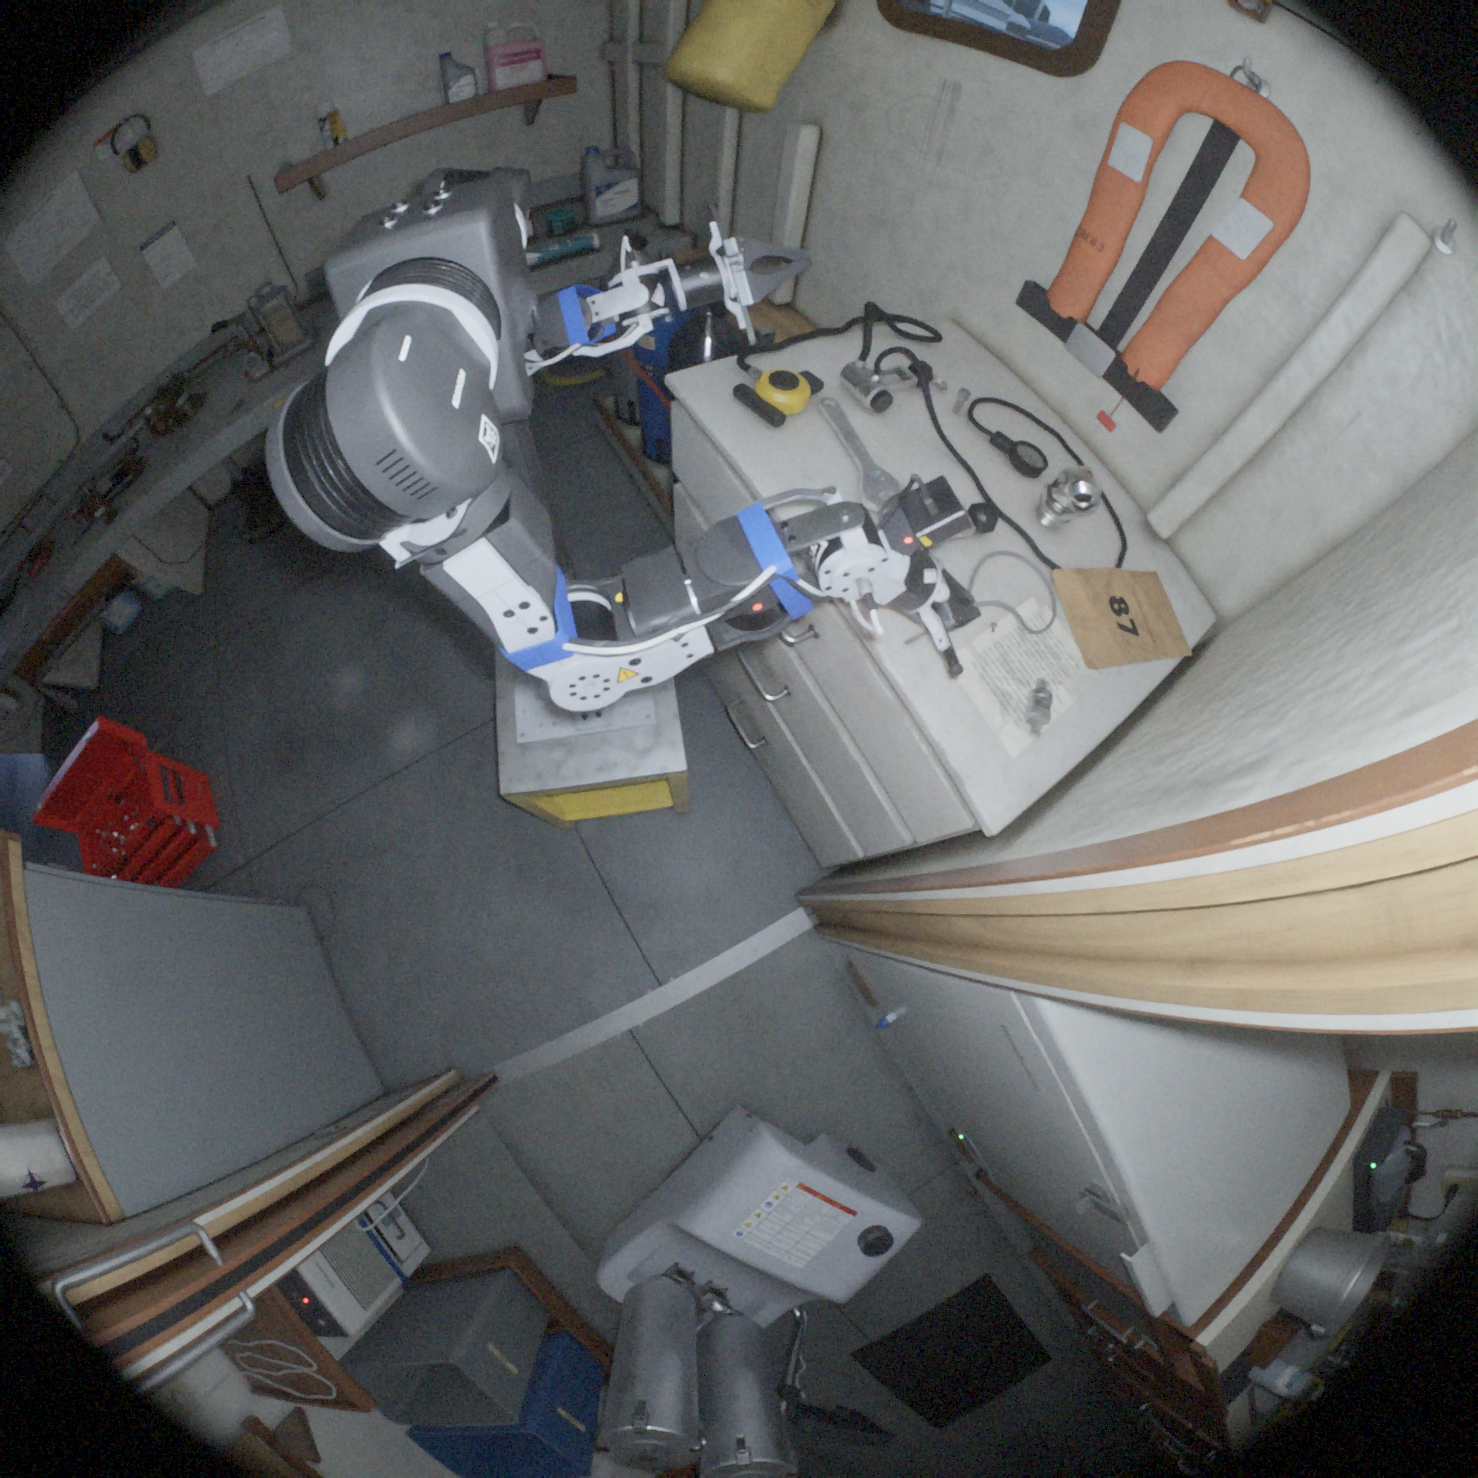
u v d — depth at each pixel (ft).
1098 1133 1.309
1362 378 0.799
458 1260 2.727
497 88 2.693
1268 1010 0.522
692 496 2.679
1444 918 0.231
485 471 0.758
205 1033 1.861
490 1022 3.641
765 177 2.994
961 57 1.225
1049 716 1.645
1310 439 1.166
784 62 1.649
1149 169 0.982
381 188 3.274
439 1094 3.189
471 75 2.256
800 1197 2.397
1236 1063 1.324
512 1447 1.189
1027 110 1.254
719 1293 2.520
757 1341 1.939
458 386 0.676
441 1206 2.952
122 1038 1.209
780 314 3.750
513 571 0.946
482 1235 2.897
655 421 4.598
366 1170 1.594
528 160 3.927
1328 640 0.790
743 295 1.609
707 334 3.249
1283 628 1.176
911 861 2.486
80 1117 0.650
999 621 1.856
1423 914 0.269
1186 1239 1.017
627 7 2.130
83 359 2.052
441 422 0.628
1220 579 1.928
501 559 0.908
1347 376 0.860
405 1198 2.920
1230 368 1.354
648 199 4.479
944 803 1.829
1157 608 1.970
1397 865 0.290
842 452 2.076
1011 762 1.677
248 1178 1.246
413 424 0.583
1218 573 1.926
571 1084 3.533
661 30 2.171
